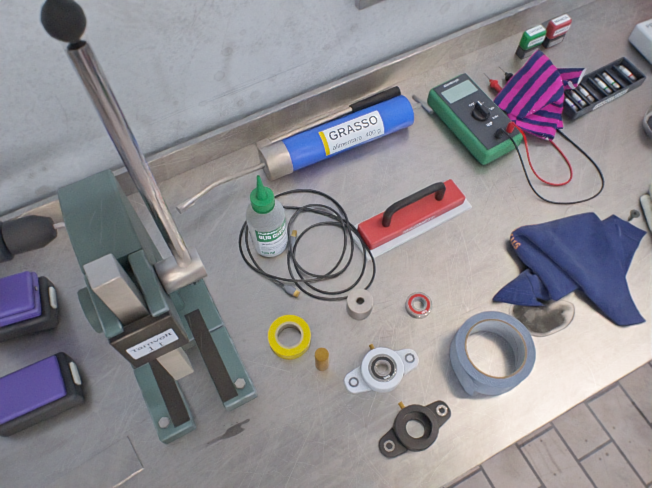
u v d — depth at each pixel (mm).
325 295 878
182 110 896
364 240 904
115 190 590
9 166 820
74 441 780
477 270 896
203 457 770
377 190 965
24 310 795
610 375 820
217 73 869
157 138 919
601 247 894
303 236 925
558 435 1647
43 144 818
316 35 905
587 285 859
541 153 999
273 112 968
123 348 530
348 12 898
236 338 846
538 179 974
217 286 885
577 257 882
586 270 873
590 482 1589
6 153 799
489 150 955
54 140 822
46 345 842
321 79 997
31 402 755
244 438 781
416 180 974
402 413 775
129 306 499
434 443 778
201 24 783
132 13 719
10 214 875
